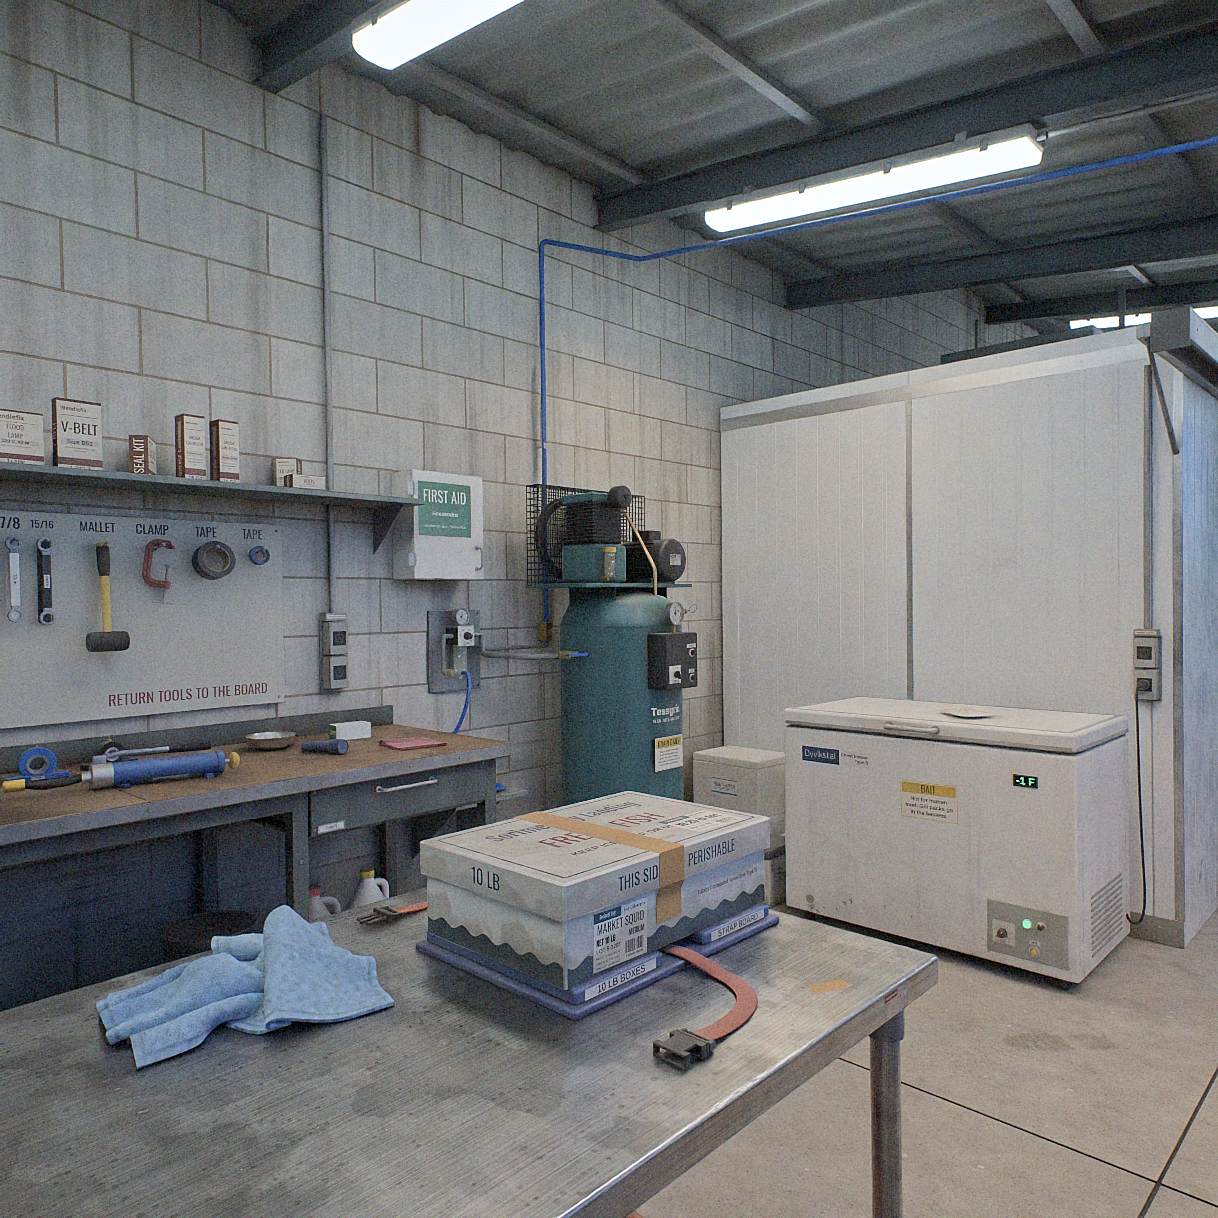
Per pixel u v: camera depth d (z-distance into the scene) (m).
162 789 2.224
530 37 2.982
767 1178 2.083
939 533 4.017
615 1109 0.806
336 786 2.445
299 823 2.419
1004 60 2.904
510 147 3.775
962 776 3.225
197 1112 0.813
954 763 3.244
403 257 3.413
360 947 1.189
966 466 3.929
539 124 3.478
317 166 3.160
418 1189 0.702
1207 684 3.710
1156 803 3.460
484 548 3.695
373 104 3.322
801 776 3.680
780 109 3.291
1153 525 3.448
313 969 1.032
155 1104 0.827
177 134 2.821
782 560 4.580
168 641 2.784
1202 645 3.633
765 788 4.300
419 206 3.466
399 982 1.079
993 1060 2.600
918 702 3.892
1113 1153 2.173
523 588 3.849
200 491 2.759
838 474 4.352
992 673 3.867
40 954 2.555
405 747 2.765
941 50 2.860
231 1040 0.944
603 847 1.122
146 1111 0.817
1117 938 3.300
